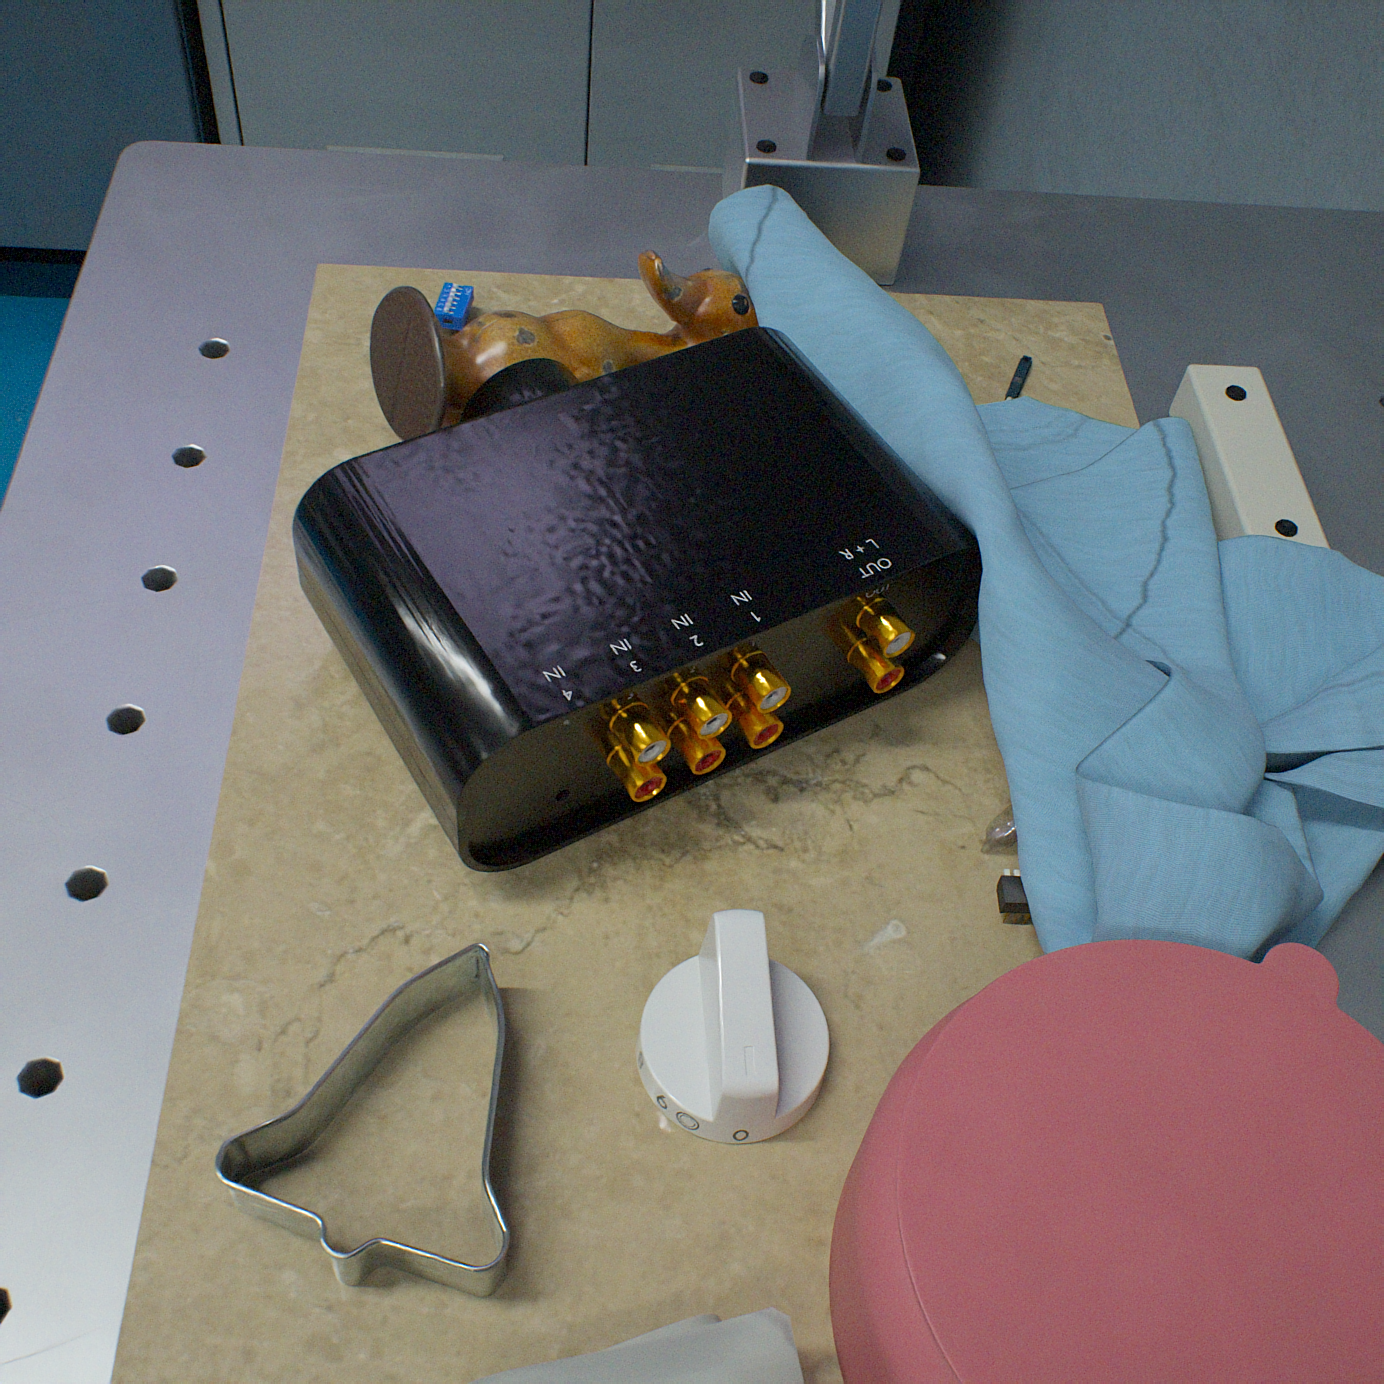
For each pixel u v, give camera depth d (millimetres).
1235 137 1029
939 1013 378
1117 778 379
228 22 1431
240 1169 334
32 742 406
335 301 523
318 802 400
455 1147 347
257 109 1500
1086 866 376
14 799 395
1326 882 400
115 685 420
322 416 488
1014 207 597
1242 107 1020
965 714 437
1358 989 395
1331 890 399
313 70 1471
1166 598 453
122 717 418
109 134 1498
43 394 487
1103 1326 279
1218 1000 321
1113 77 1263
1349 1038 318
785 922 390
